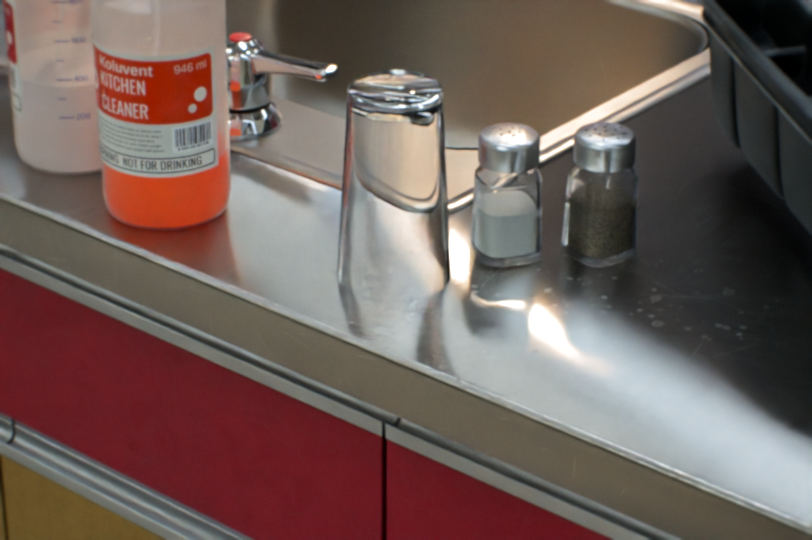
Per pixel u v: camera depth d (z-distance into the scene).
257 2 2.035
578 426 1.173
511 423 1.198
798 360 1.240
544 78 1.855
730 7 1.495
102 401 1.481
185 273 1.340
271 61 1.489
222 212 1.413
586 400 1.198
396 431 1.296
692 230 1.393
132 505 1.521
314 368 1.291
